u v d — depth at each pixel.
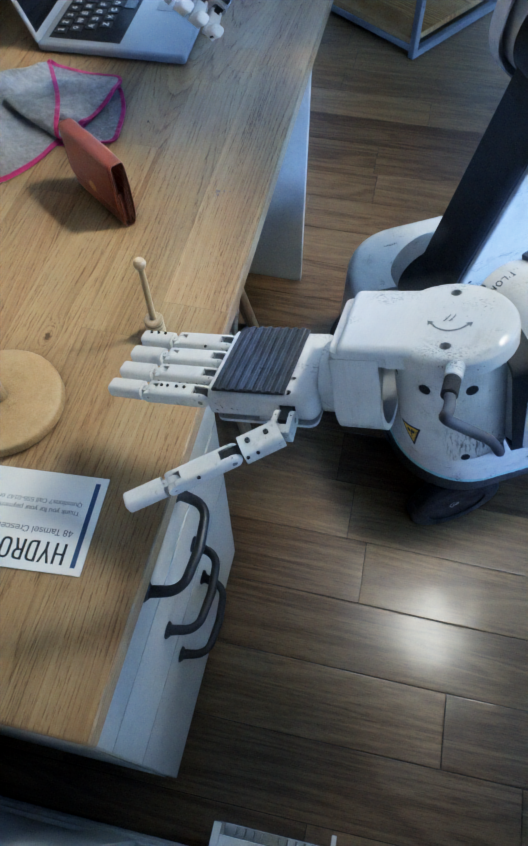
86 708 0.519
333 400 0.466
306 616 1.293
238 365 0.495
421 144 2.039
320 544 1.368
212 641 0.930
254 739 1.181
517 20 0.813
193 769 1.157
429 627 1.281
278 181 1.495
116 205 0.766
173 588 0.666
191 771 1.156
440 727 1.190
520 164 0.867
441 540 1.373
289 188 1.505
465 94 2.171
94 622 0.554
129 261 0.768
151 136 0.886
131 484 0.619
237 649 1.261
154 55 0.962
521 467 1.194
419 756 1.166
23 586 0.570
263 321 1.680
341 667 1.244
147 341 0.557
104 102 0.912
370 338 0.420
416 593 1.316
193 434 0.658
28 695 0.524
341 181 1.953
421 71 2.239
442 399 0.417
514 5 0.815
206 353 0.527
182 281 0.752
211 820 1.117
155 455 0.635
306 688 1.225
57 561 0.579
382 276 1.252
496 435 0.447
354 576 1.333
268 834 1.096
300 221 1.579
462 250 1.003
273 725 1.193
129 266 0.764
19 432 0.628
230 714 1.203
